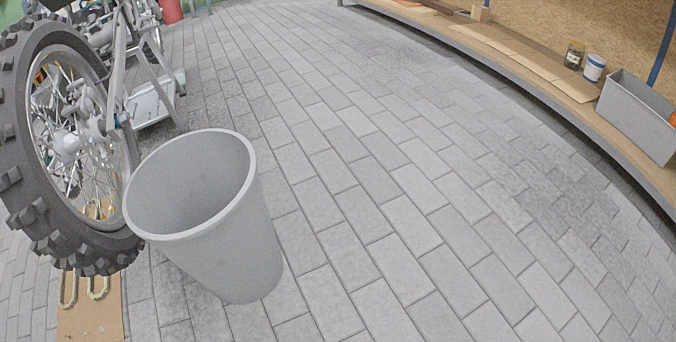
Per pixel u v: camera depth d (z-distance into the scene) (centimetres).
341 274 71.7
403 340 58.6
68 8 66.0
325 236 79.9
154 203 55.6
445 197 86.3
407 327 60.6
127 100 128.1
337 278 71.3
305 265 74.2
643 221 66.9
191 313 65.5
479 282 66.0
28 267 72.7
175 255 44.7
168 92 128.9
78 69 56.4
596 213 73.6
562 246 68.3
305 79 142.2
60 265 36.9
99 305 64.9
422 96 125.5
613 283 56.2
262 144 109.4
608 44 94.9
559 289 59.9
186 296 69.1
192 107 135.0
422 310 63.0
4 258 74.5
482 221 78.3
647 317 45.1
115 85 59.4
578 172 86.8
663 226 62.9
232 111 127.7
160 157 55.6
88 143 48.9
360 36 180.1
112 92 57.8
